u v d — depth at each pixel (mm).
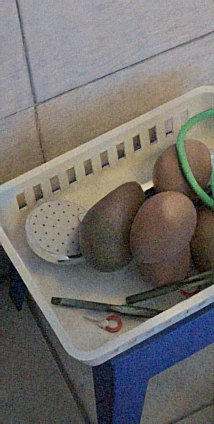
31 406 1338
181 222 1055
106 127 1249
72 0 1045
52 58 1103
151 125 1191
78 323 1126
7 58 1070
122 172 1215
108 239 1079
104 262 1086
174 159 1125
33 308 1406
